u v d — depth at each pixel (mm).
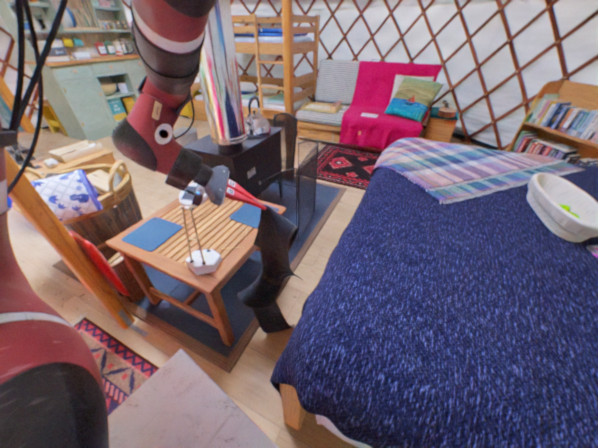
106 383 1006
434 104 3297
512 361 487
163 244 1010
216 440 405
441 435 430
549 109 2113
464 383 458
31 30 265
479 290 619
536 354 497
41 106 312
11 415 138
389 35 3359
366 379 482
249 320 1218
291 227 719
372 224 835
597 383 457
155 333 1176
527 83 2483
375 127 2652
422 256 711
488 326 544
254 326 1191
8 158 685
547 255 715
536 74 2408
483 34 2679
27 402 145
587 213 787
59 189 1038
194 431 414
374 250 730
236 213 1171
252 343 1139
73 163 1725
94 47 3238
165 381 472
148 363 1062
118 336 1164
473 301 594
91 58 2890
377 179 1143
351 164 2625
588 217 779
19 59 235
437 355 496
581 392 446
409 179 1061
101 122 3172
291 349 595
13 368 153
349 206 2015
